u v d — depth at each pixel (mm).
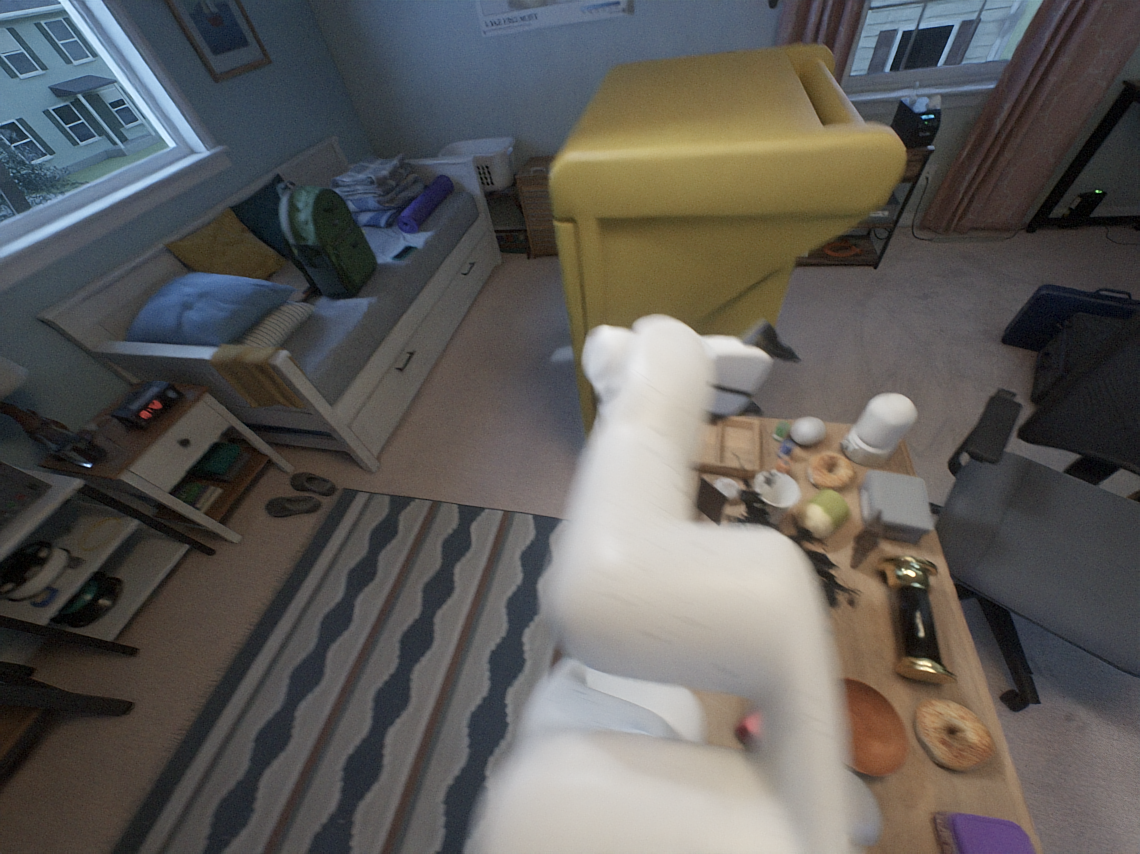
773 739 189
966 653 692
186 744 1425
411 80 2842
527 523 1788
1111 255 2385
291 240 1852
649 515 242
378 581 1711
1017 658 1190
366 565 1764
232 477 1945
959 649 697
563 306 2791
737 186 843
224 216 2177
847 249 2676
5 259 1532
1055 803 1076
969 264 2503
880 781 610
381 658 1518
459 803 1230
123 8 1799
